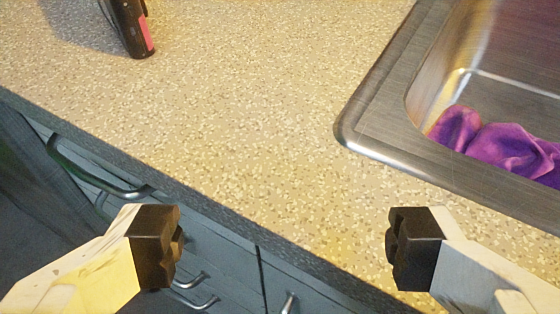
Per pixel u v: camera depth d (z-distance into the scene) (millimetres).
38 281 81
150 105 334
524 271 83
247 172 288
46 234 1266
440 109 555
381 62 354
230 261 516
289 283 449
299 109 326
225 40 387
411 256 97
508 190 270
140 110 331
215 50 378
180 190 298
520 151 464
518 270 83
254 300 602
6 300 76
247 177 285
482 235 252
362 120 313
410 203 268
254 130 313
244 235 293
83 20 415
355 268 241
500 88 578
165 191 319
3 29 409
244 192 278
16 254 1226
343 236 255
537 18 514
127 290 100
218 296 734
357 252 248
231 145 304
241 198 275
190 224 492
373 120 313
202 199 286
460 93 574
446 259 94
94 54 379
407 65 353
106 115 328
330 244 251
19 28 410
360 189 276
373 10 412
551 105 554
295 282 435
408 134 303
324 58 366
